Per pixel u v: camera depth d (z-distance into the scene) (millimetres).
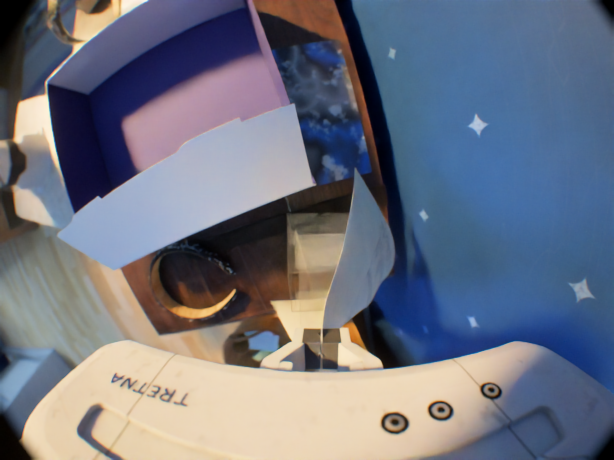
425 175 309
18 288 651
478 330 248
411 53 228
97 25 176
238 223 330
